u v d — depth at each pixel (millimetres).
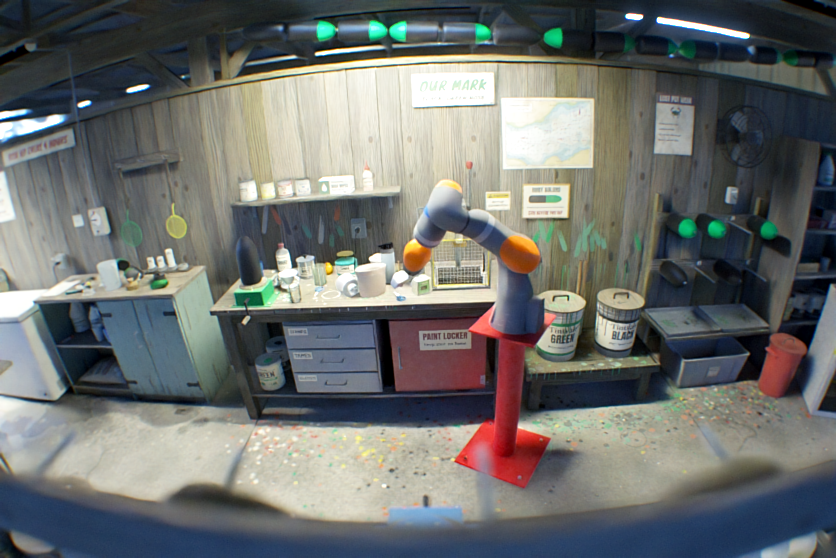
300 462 2455
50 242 2956
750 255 2818
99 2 1682
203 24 2321
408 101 2533
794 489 332
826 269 2509
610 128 2551
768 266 2744
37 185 2742
